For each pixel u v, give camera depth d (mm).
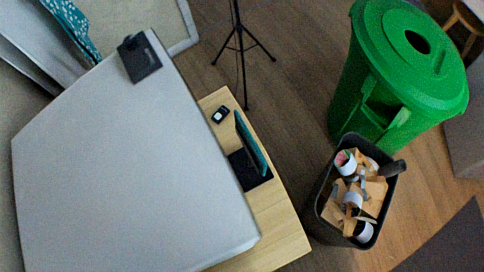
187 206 310
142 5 1268
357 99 733
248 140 505
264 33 1436
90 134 402
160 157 339
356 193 671
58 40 812
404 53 443
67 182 404
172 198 321
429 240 788
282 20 1389
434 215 790
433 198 804
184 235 305
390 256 912
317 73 1241
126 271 330
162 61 369
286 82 1325
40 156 449
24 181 458
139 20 1363
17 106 618
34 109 697
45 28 734
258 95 1394
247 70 1450
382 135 719
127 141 367
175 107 343
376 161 719
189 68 1637
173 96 348
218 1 1645
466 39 541
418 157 880
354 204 710
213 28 1616
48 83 775
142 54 367
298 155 1239
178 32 1538
